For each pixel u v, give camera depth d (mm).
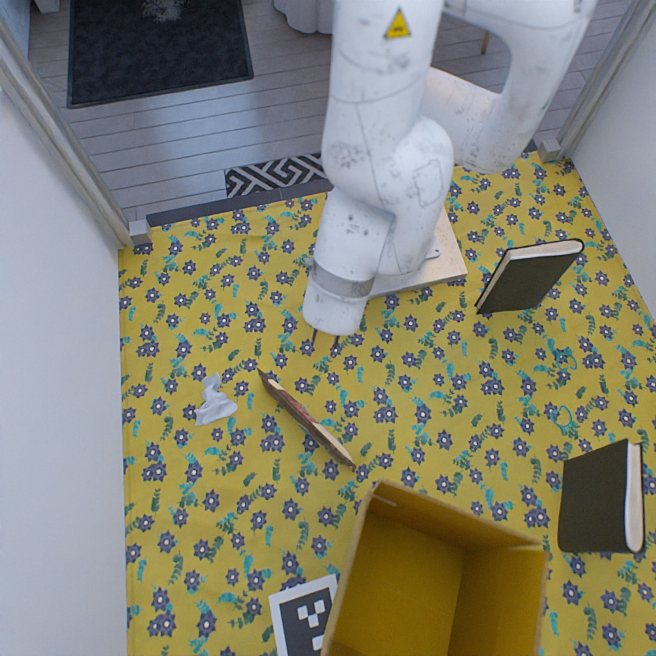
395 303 744
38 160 558
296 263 772
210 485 635
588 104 752
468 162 533
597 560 600
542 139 1867
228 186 1760
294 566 596
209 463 646
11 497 401
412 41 314
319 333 723
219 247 783
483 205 820
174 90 1961
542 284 668
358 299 518
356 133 373
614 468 518
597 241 792
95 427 581
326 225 486
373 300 746
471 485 636
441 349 714
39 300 503
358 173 401
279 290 752
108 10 2155
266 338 719
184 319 731
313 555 601
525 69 374
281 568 595
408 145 383
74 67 2007
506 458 650
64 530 471
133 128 1884
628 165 729
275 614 575
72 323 569
